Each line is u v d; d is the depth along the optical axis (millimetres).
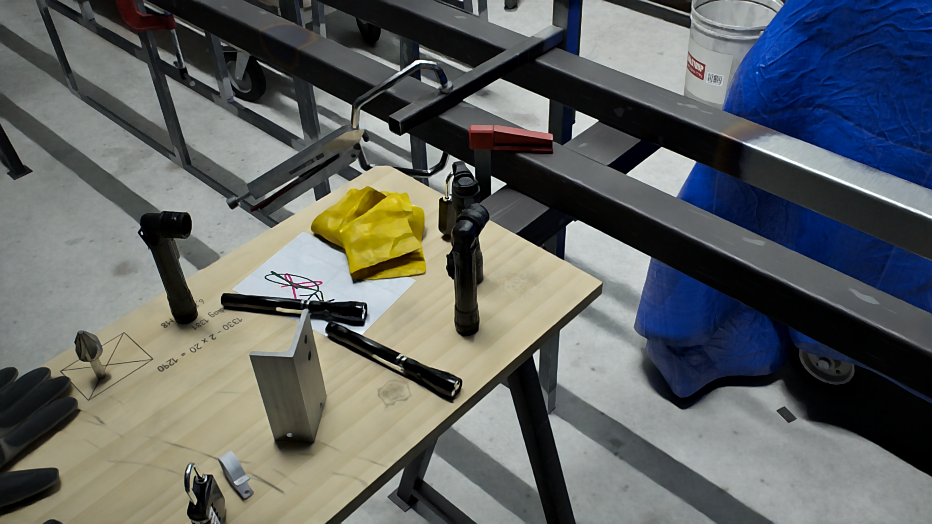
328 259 1032
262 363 753
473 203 863
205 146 2875
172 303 934
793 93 1552
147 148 2876
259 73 2979
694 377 1920
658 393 2009
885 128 1466
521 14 3569
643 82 1250
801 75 1534
